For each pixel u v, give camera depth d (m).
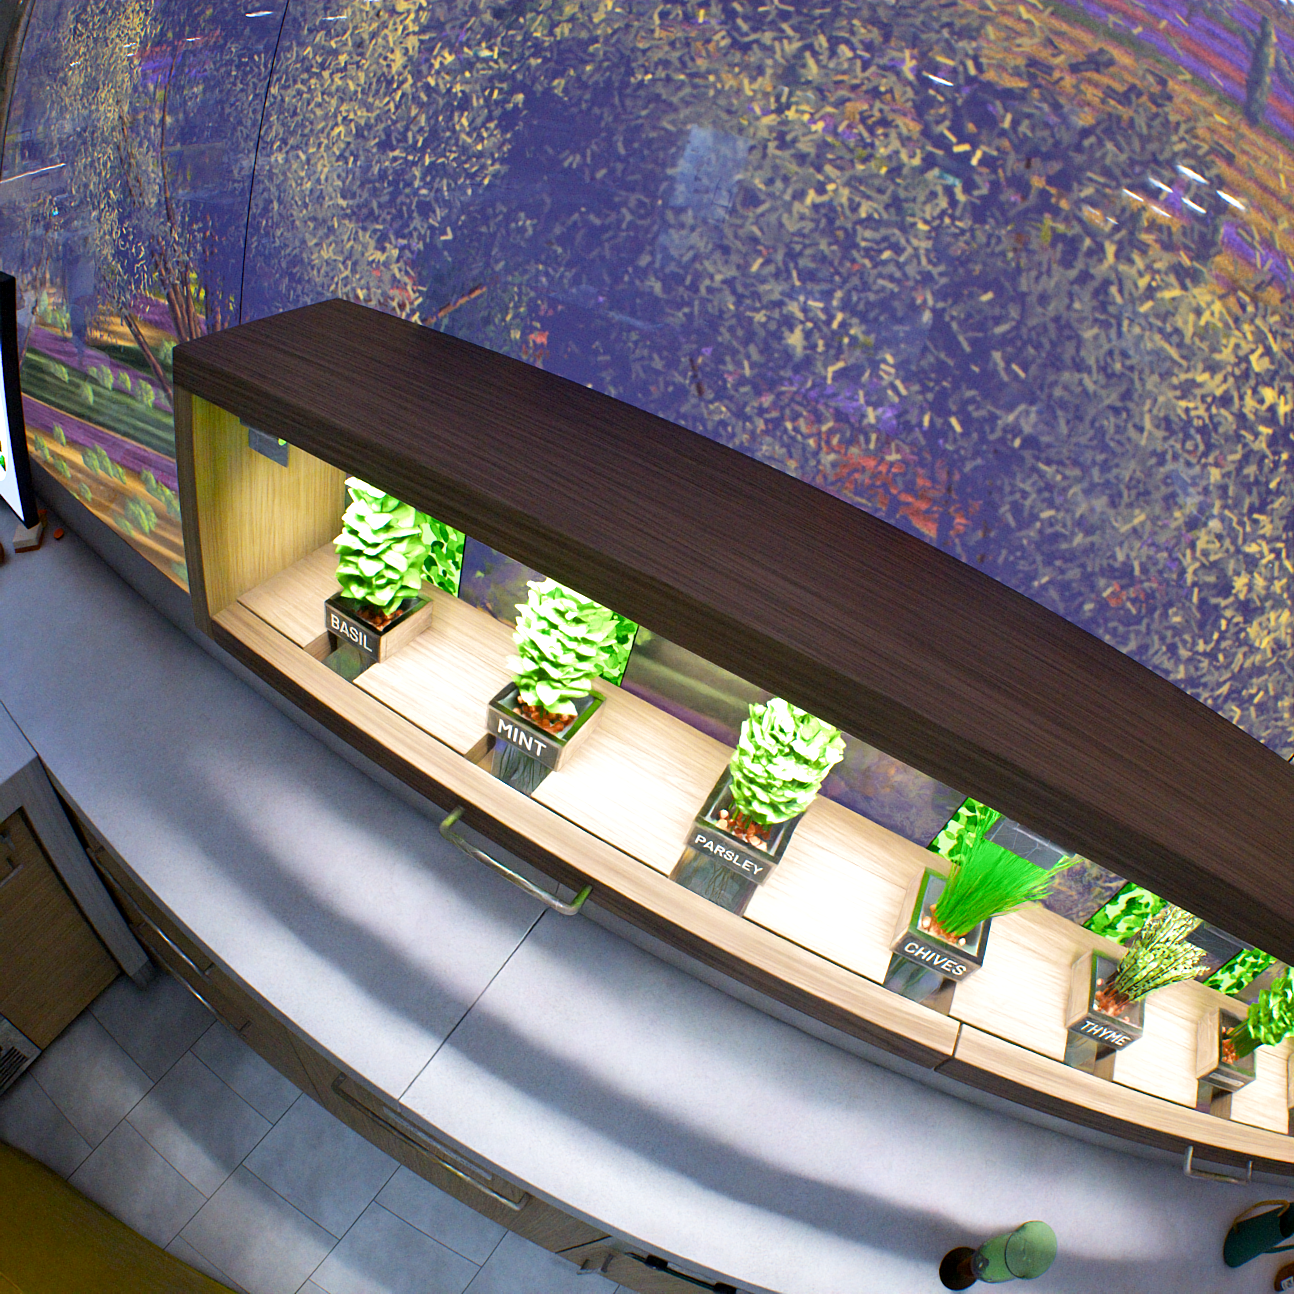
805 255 0.541
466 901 1.080
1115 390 0.479
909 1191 0.833
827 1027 1.004
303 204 0.713
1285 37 0.231
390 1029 0.886
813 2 0.419
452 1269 1.216
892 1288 0.699
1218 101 0.311
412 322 0.725
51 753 1.004
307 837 1.079
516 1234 1.334
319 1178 1.301
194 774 1.092
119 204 0.851
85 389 1.130
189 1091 1.342
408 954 0.984
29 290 1.108
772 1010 1.036
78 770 1.005
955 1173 0.861
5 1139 0.950
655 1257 0.831
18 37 0.516
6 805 0.937
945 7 0.378
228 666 1.276
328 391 0.560
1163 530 0.508
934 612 0.523
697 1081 0.938
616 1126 0.860
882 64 0.429
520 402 0.619
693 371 0.634
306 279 0.765
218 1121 1.314
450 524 0.521
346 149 0.655
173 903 0.909
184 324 0.902
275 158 0.695
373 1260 1.175
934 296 0.513
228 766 1.128
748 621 0.454
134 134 0.766
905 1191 0.833
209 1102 1.344
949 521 0.597
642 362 0.651
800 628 0.463
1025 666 0.502
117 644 1.236
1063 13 0.337
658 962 1.081
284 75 0.629
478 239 0.653
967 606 0.544
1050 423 0.518
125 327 0.978
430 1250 1.242
